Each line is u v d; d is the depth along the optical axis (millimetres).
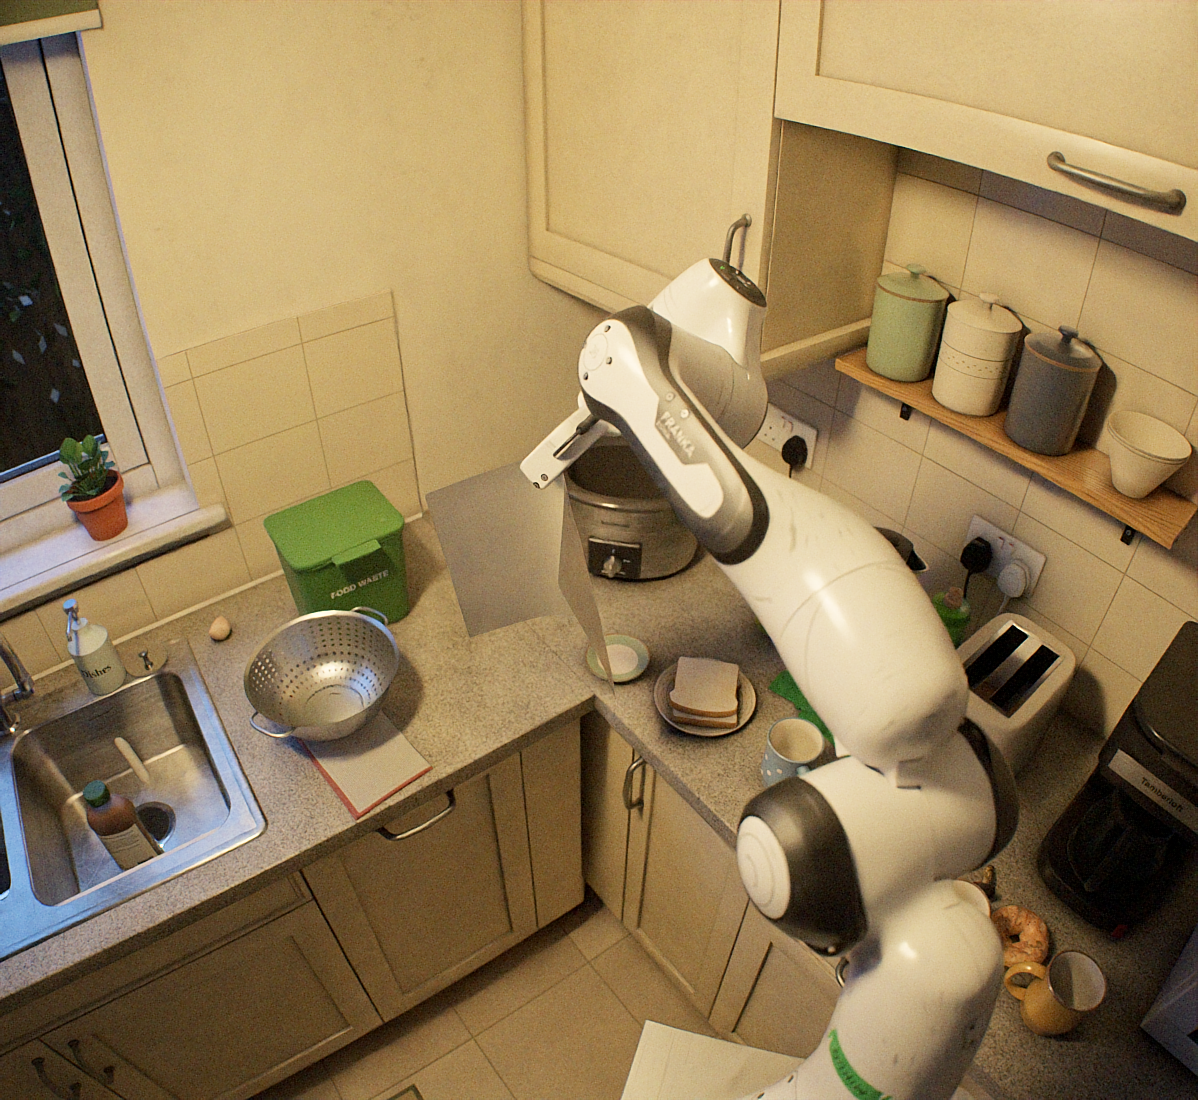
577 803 1510
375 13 1097
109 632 1342
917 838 465
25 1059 944
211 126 1046
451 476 1680
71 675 1290
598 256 1336
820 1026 1156
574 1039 1635
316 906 1184
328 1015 1390
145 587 1350
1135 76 562
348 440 1475
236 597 1464
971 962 427
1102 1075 746
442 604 1449
